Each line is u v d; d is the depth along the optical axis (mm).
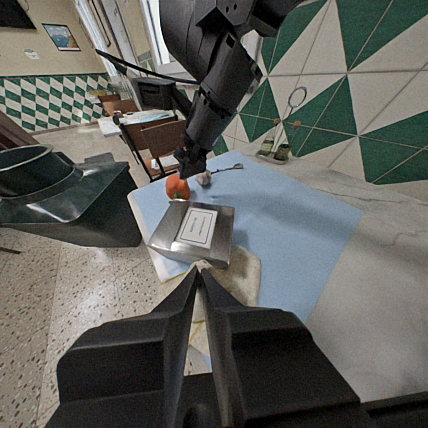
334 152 458
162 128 601
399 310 172
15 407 521
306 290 191
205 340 149
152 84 129
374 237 247
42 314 729
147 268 882
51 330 680
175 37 116
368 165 407
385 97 324
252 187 369
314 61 387
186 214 199
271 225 275
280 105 518
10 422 498
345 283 196
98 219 619
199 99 139
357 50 322
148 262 911
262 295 189
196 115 150
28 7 2378
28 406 521
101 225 636
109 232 690
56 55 2870
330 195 334
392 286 191
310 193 341
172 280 200
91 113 3771
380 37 291
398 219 273
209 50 108
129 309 728
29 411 513
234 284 197
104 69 3167
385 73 308
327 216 286
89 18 2135
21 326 696
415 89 289
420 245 232
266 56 474
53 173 518
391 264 212
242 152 538
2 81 2687
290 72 443
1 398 537
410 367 139
